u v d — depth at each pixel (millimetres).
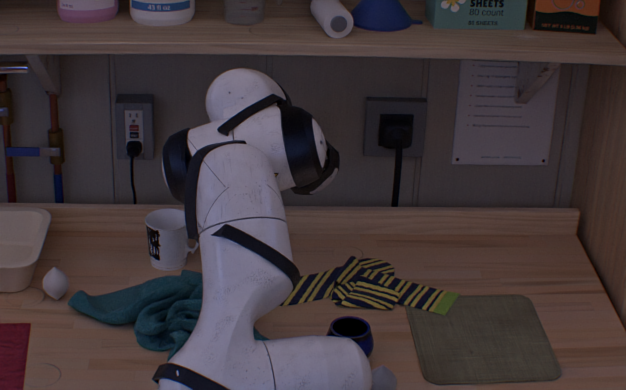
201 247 1341
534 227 2183
